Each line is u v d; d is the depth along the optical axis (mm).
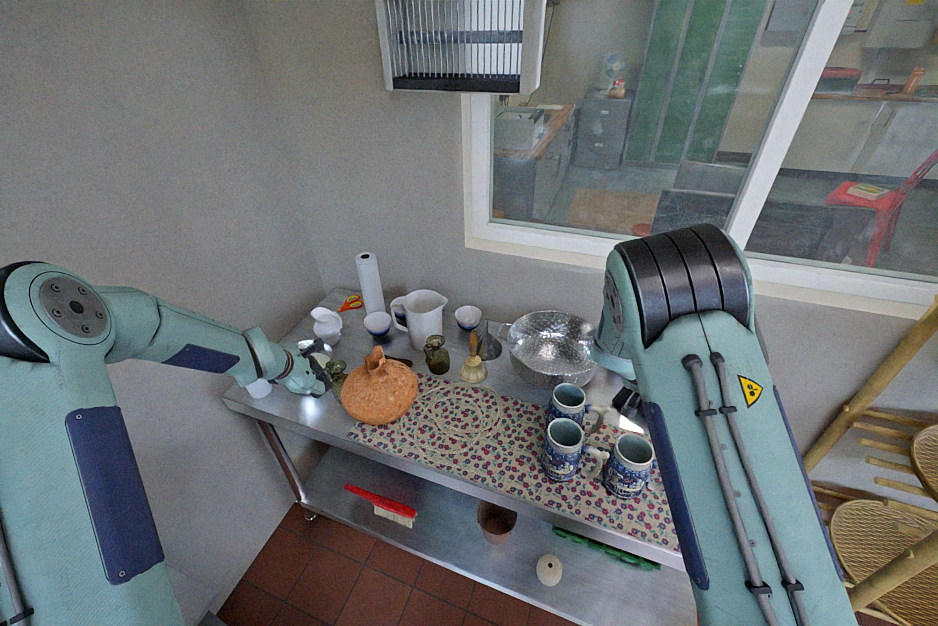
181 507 1199
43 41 732
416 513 1451
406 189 1220
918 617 999
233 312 1237
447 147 1097
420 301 1278
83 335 347
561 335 1253
